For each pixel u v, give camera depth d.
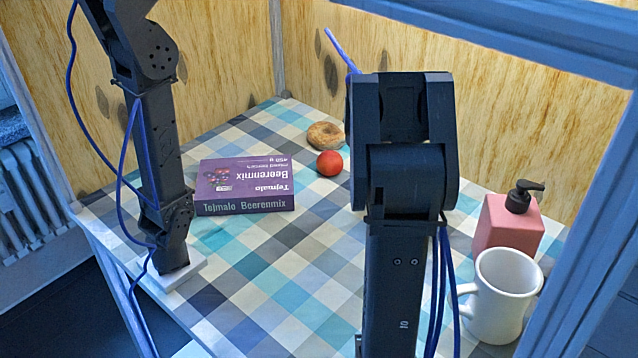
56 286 1.897
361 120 0.400
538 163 0.874
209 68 1.089
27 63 0.804
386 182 0.389
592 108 0.763
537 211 0.747
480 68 0.862
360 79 0.409
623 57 0.165
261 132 1.157
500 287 0.740
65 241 1.852
